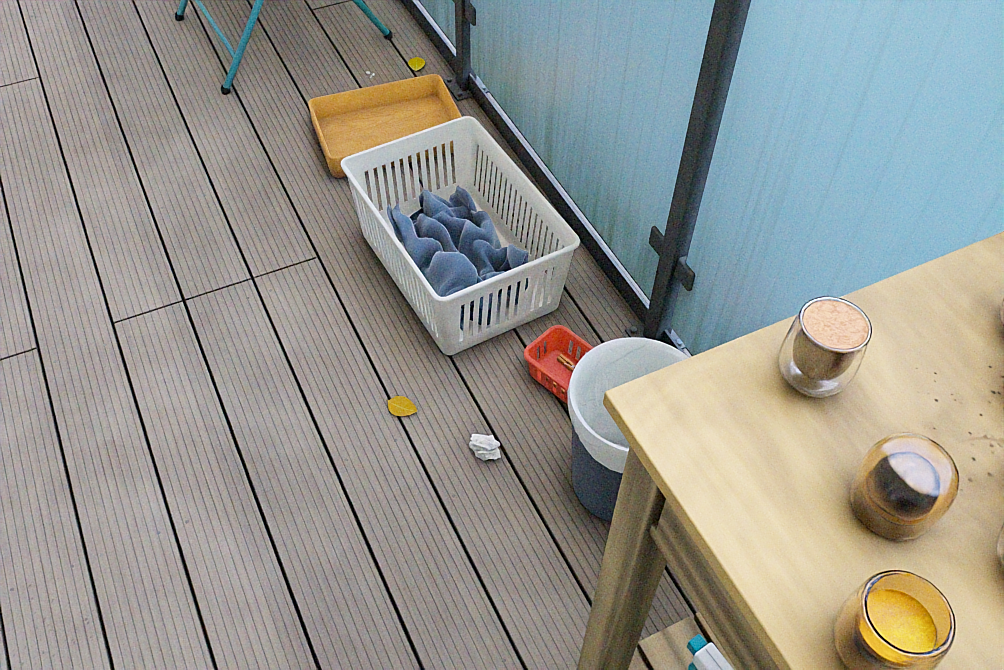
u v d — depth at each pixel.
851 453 0.718
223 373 1.818
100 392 1.785
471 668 1.470
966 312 0.810
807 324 0.709
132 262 1.996
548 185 2.116
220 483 1.667
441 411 1.771
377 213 1.815
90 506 1.634
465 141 2.041
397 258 1.841
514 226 1.992
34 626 1.499
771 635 0.628
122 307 1.918
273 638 1.494
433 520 1.629
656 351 1.541
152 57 2.451
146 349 1.851
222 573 1.561
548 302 1.892
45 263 1.990
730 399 0.748
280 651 1.481
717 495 0.694
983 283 0.831
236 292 1.948
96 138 2.246
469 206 2.013
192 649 1.481
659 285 1.751
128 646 1.482
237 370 1.823
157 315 1.906
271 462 1.696
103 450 1.705
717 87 1.387
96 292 1.942
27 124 2.275
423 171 2.037
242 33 2.525
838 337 0.702
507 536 1.613
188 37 2.509
